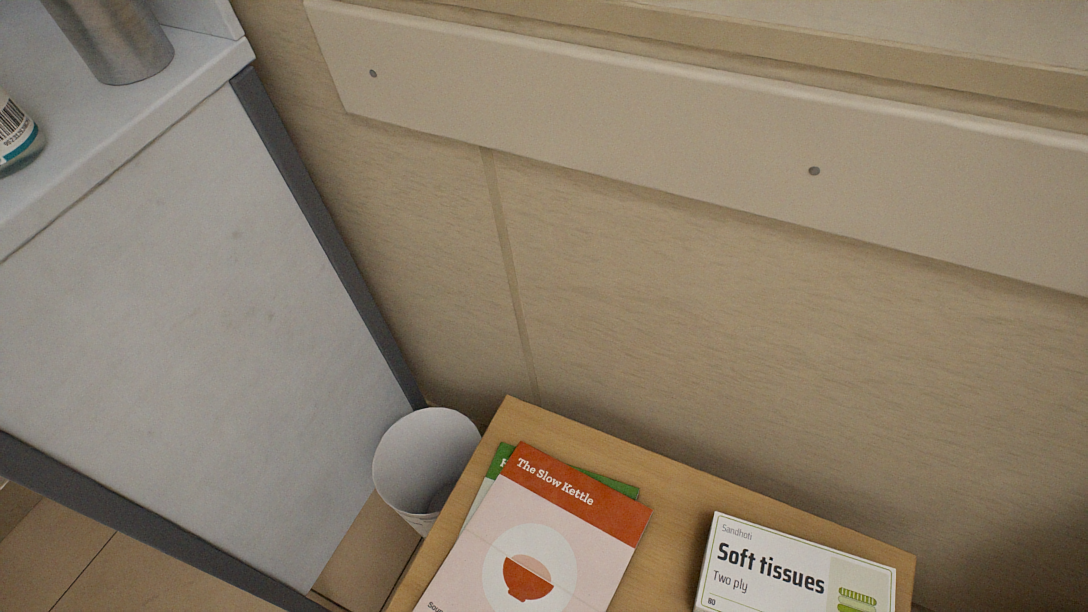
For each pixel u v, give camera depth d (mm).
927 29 362
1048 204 394
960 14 349
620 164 528
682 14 415
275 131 650
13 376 495
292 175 690
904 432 663
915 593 961
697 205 545
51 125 523
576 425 868
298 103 690
